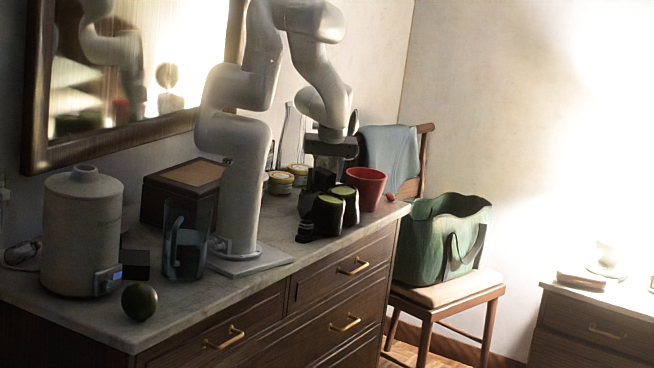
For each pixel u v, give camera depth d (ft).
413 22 13.394
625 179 11.674
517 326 13.517
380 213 10.047
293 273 8.911
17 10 7.923
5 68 7.969
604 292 11.692
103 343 7.360
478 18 12.972
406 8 13.202
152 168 9.768
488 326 12.886
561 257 13.055
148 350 7.439
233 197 8.415
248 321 8.460
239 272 8.328
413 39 13.440
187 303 7.820
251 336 8.588
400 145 12.669
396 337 14.369
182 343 7.773
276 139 11.435
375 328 10.596
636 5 12.037
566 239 12.980
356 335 10.271
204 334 7.967
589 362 11.688
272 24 8.354
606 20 12.233
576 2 12.359
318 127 9.739
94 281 7.611
